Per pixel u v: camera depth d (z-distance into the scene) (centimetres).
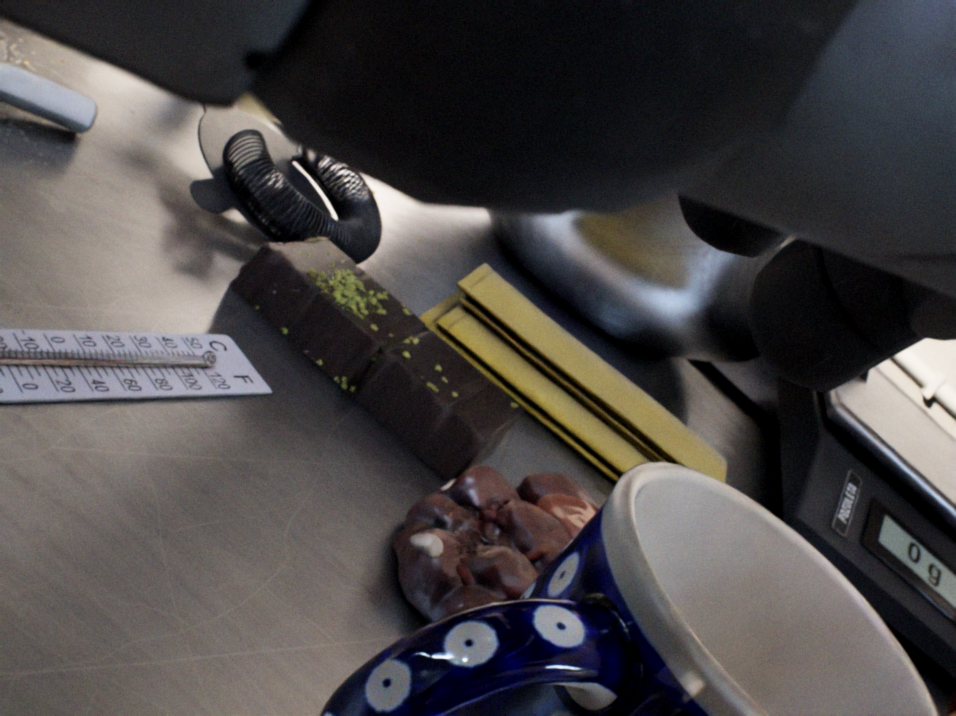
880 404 64.6
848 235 6.0
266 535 28.1
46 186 35.0
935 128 5.0
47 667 19.6
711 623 23.6
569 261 57.0
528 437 44.2
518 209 5.7
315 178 48.2
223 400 32.0
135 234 36.6
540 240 57.7
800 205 5.7
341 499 31.9
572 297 60.2
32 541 22.2
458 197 5.1
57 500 23.8
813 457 54.9
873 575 50.9
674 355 62.7
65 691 19.5
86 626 21.3
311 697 24.1
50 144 37.6
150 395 29.5
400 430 37.0
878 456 56.2
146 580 23.7
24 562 21.5
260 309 37.9
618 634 16.7
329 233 45.2
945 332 15.0
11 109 37.7
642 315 57.4
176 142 45.5
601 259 55.6
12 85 36.2
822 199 5.5
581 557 18.5
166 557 24.8
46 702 18.9
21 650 19.5
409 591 29.5
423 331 40.4
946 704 50.0
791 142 5.1
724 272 54.8
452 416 36.4
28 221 32.5
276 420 33.1
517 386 45.8
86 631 21.2
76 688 19.7
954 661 50.6
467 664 15.3
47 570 21.8
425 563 29.4
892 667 21.1
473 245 60.5
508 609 16.1
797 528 51.0
